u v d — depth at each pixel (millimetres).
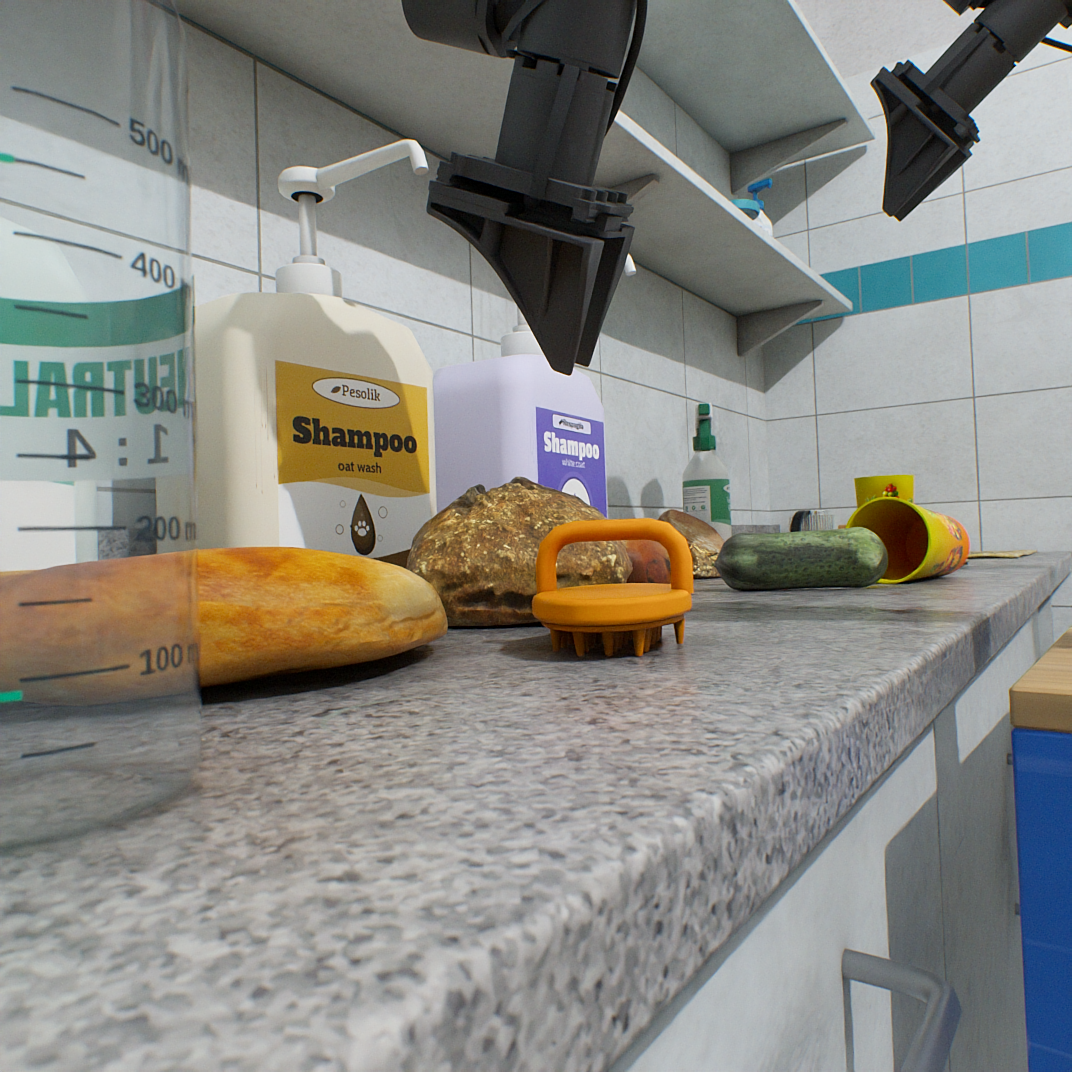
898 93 751
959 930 483
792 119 1575
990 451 1568
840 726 225
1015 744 313
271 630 268
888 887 349
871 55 1705
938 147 758
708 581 901
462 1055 94
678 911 140
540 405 769
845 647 353
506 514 490
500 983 101
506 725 224
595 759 186
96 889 123
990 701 637
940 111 776
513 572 471
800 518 1430
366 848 136
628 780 169
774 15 1257
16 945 106
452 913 111
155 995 93
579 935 115
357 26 714
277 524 538
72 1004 92
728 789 164
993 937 595
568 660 342
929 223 1631
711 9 1238
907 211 838
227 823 151
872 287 1692
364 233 854
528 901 114
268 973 97
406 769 183
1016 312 1545
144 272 157
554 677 300
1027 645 904
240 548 287
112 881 126
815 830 203
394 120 874
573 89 420
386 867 128
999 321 1561
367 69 779
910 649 341
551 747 199
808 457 1765
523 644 400
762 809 174
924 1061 231
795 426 1782
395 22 711
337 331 589
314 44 738
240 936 107
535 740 206
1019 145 1543
